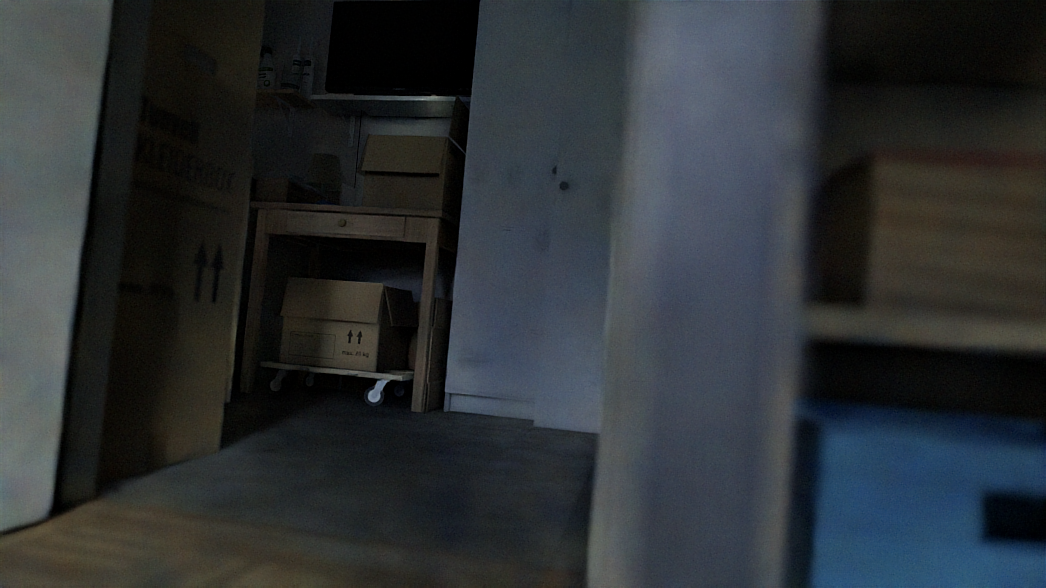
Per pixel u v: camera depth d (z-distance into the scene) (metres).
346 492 1.221
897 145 0.742
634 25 0.874
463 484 1.359
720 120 0.151
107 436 1.156
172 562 0.824
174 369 1.309
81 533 0.898
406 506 1.162
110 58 1.027
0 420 0.848
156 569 0.798
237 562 0.841
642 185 0.800
